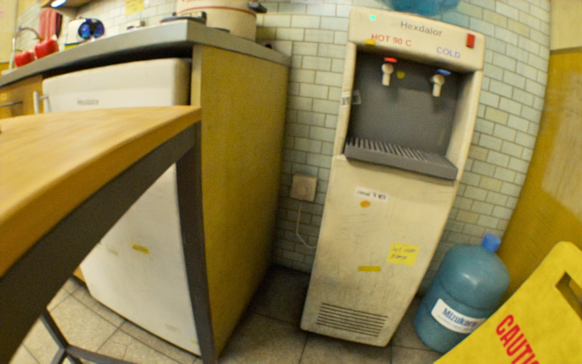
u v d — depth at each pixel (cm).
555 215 49.1
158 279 57.3
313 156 93.4
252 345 76.9
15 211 5.5
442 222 54.9
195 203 31.7
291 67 83.8
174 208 46.7
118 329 73.6
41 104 52.9
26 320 5.6
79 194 9.1
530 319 29.5
